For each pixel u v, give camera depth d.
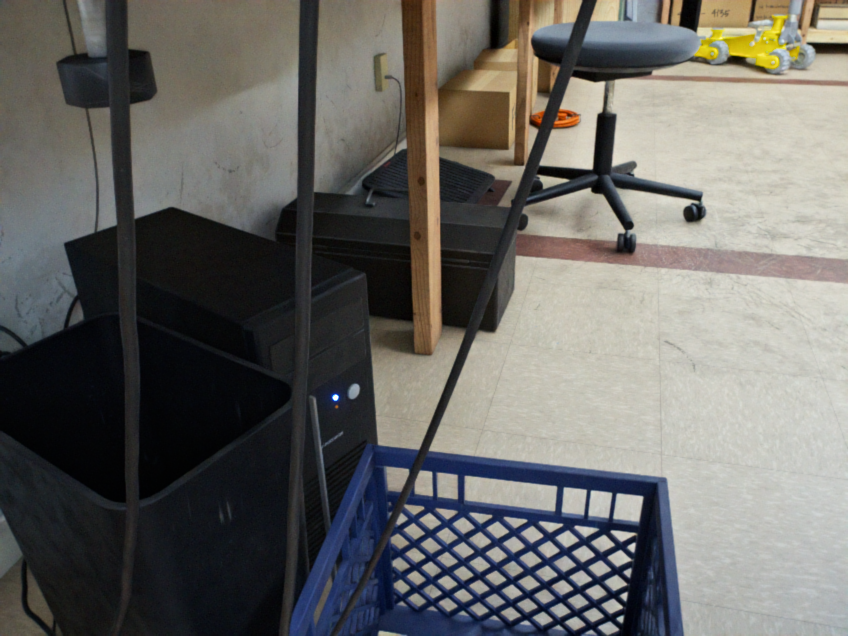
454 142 2.876
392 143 2.605
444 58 3.223
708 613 0.951
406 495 0.327
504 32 4.621
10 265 1.010
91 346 0.862
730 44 4.207
